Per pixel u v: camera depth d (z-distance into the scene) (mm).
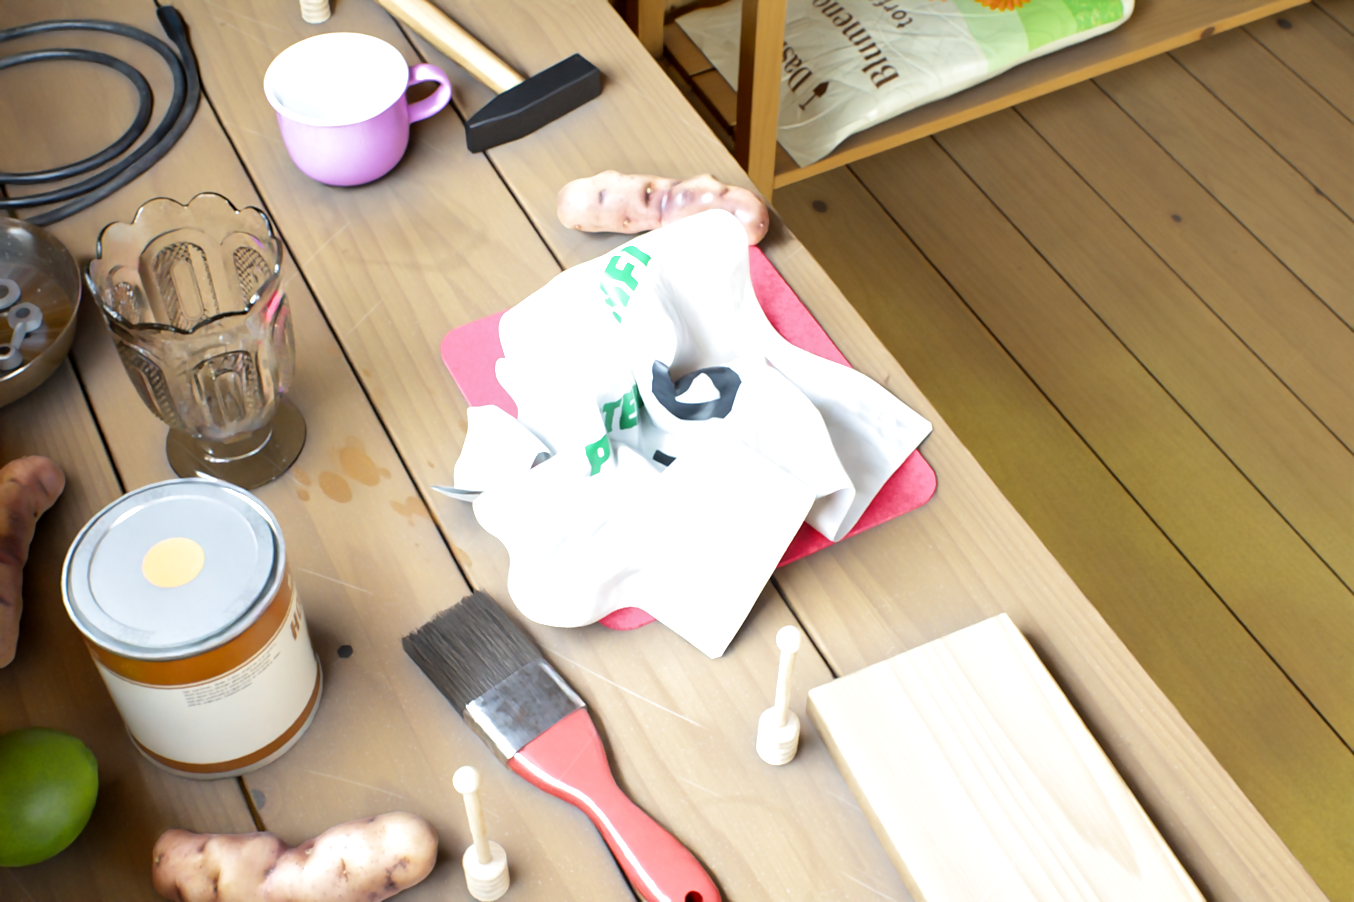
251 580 773
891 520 947
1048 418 2149
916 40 2289
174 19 1201
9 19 1216
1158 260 2329
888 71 2265
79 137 1138
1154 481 2088
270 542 786
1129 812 812
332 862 772
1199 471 2099
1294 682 1911
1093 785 821
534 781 832
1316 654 1934
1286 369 2207
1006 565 929
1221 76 2579
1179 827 832
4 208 1090
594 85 1160
